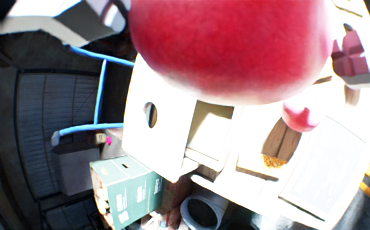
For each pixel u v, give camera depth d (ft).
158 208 3.556
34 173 4.549
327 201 0.694
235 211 3.485
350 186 0.561
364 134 0.463
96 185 2.514
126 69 5.893
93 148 4.357
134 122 0.959
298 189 0.834
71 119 6.434
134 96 0.920
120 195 2.147
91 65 5.992
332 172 0.664
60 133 1.119
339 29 0.318
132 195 2.437
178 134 0.750
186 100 0.686
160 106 0.790
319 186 0.734
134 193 2.472
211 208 3.335
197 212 3.563
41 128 4.596
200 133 1.171
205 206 3.322
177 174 0.852
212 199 3.347
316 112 0.502
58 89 4.828
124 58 3.447
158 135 0.837
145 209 2.982
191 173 1.253
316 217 0.767
